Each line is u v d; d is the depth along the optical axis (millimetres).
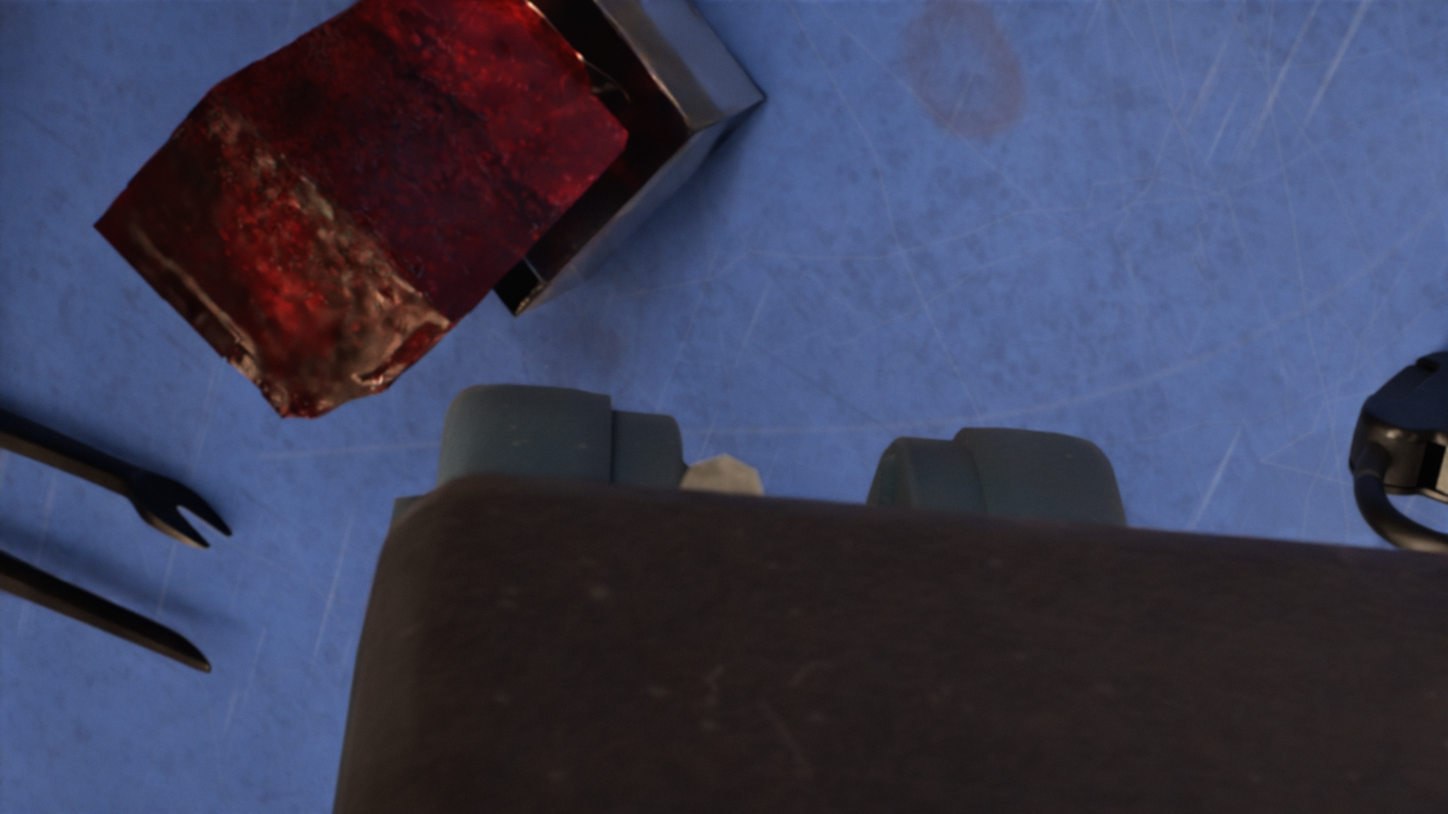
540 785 65
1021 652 73
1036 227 447
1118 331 447
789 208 466
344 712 557
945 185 451
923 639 73
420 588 72
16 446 555
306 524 542
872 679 71
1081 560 77
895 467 145
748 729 68
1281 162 424
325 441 531
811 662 71
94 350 549
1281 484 445
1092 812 68
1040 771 69
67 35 521
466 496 75
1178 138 430
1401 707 74
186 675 573
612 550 74
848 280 466
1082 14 429
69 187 536
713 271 477
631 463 137
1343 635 76
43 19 522
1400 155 415
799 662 71
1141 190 436
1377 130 415
